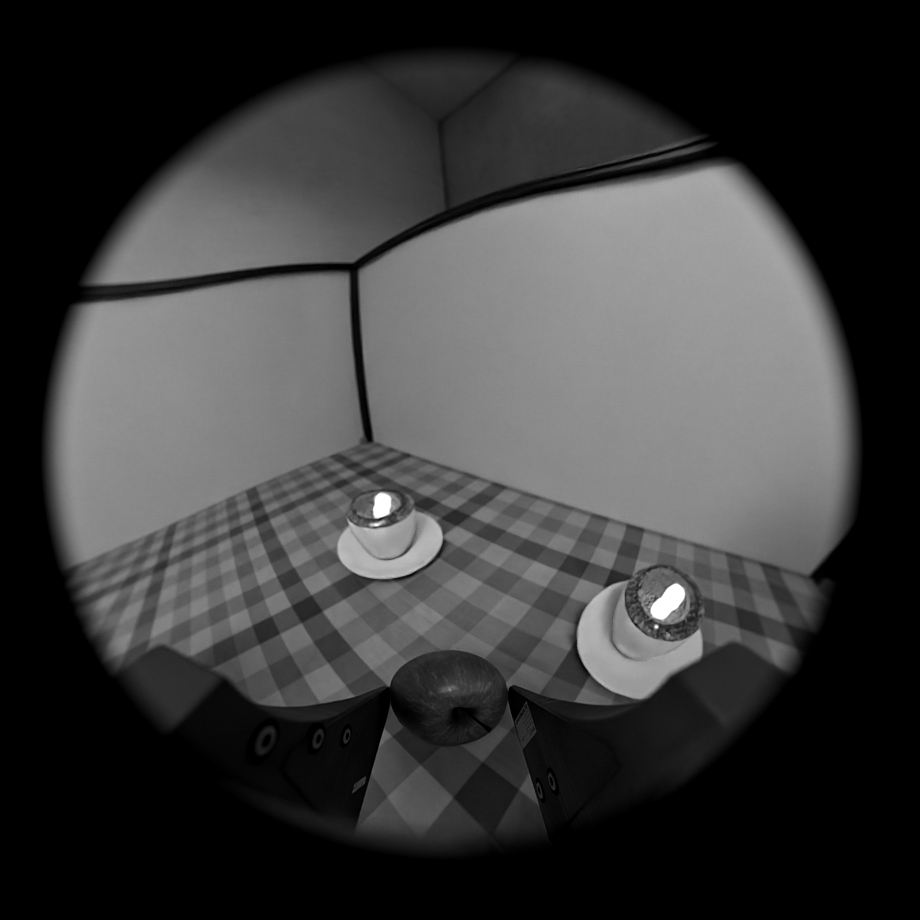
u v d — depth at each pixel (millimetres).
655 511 316
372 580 305
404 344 577
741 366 168
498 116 455
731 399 191
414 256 465
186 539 323
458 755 103
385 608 263
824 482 113
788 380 128
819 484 118
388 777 85
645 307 241
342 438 741
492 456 513
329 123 351
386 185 602
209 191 257
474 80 385
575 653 183
